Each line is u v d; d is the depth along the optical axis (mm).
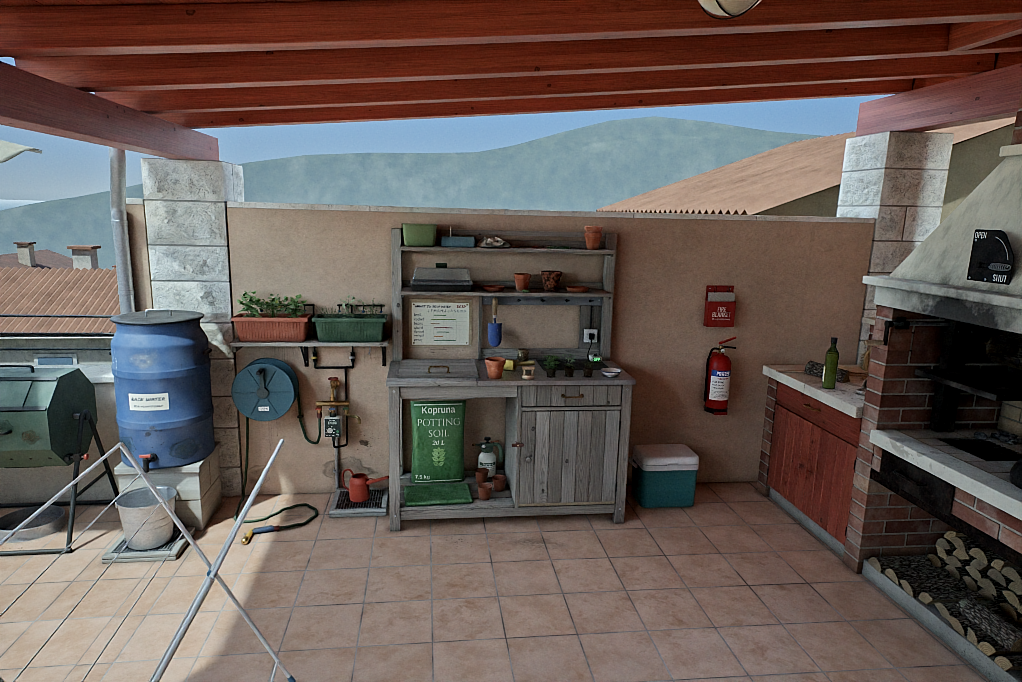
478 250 3898
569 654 2822
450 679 2655
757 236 4362
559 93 3465
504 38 2238
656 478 4204
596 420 3867
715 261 4361
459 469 4201
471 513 3896
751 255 4383
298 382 4125
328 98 3334
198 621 2989
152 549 3516
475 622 3022
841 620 3120
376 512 4028
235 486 4262
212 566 2435
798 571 3536
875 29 2975
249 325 3901
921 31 3002
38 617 3002
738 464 4681
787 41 2938
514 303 4215
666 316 4396
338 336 3985
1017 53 3723
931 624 3058
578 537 3834
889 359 3300
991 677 2746
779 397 4280
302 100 3322
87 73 2632
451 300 4191
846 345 4597
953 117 3900
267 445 4243
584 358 4348
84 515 3970
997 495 2637
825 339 4569
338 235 4037
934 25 3004
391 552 3615
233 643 2845
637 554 3661
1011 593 3057
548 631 2971
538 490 3911
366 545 3684
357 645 2846
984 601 3073
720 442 4630
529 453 3857
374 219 4043
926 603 3118
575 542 3775
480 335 4217
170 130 3465
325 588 3263
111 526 3842
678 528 3978
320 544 3684
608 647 2874
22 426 3439
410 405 4305
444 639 2898
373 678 2651
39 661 2720
